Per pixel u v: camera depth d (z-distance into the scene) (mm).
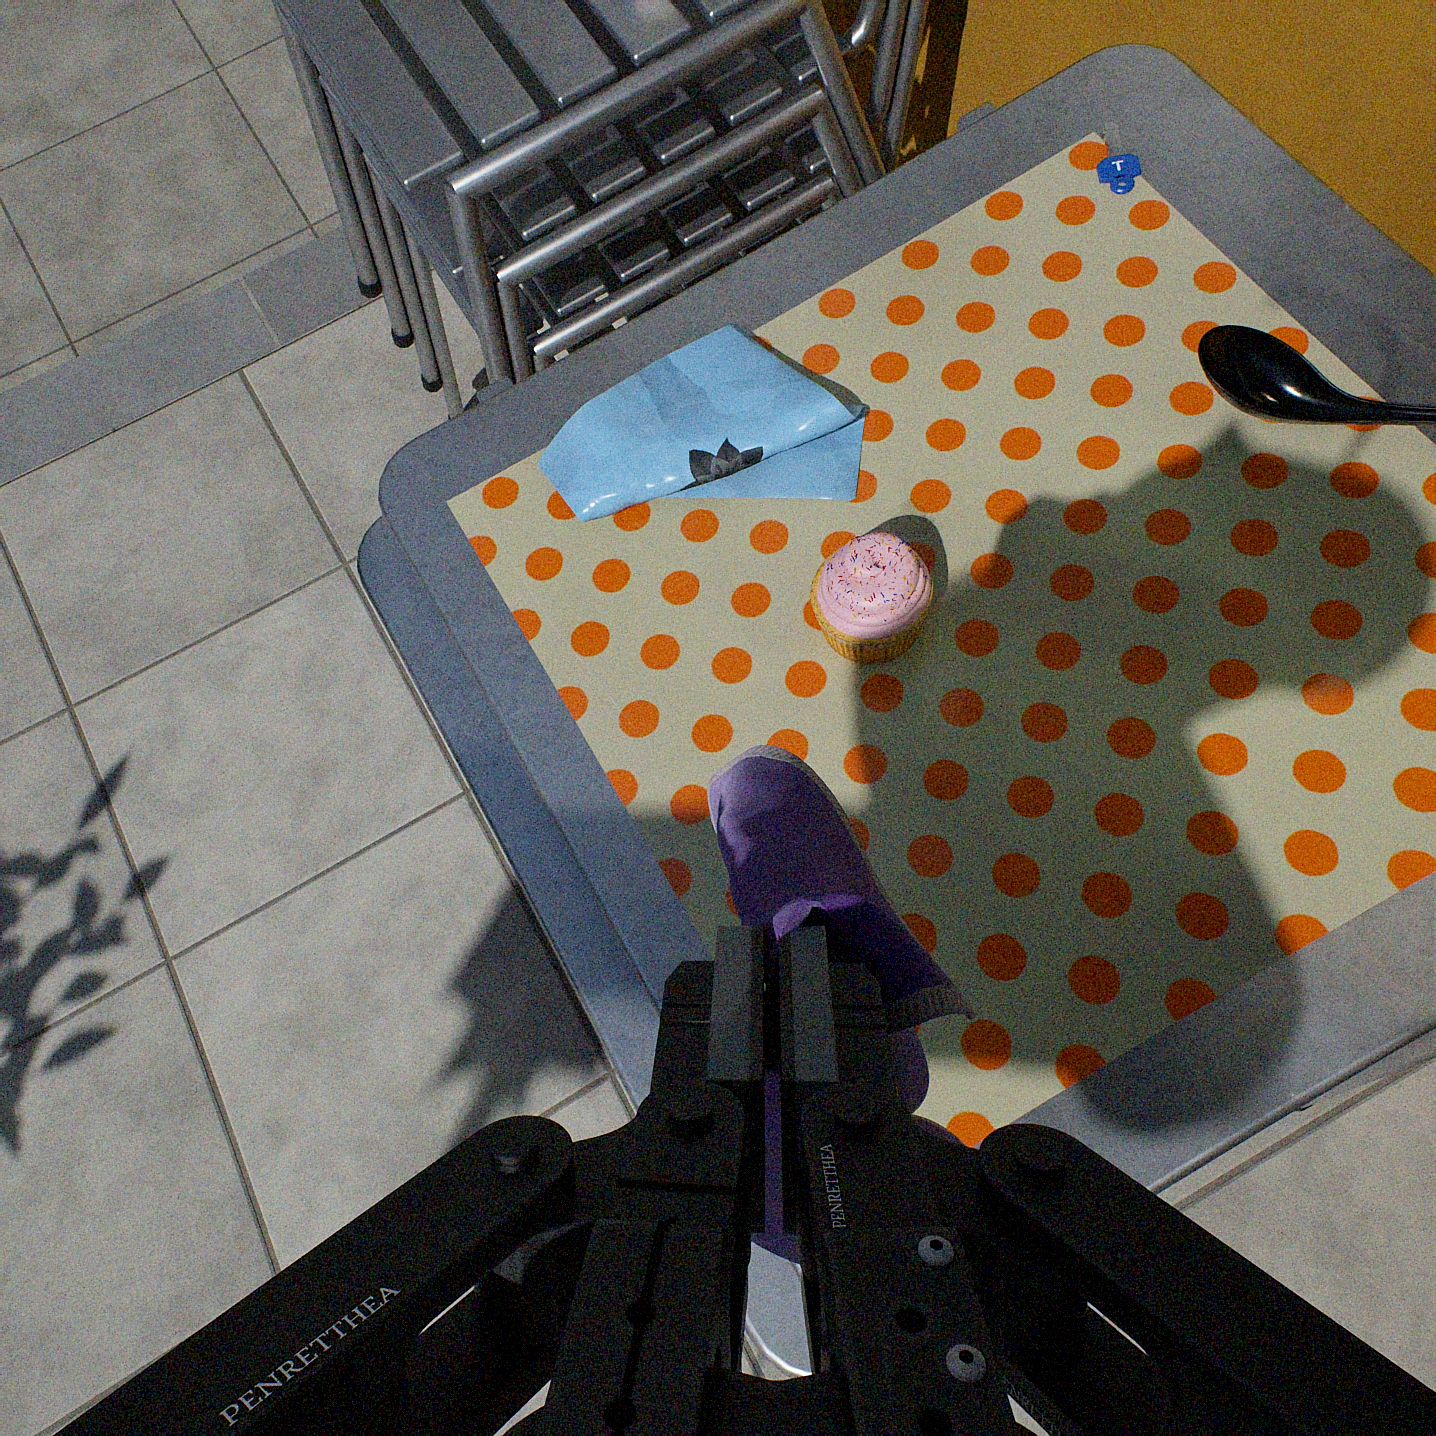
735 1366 127
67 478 1791
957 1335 100
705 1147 128
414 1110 1366
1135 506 649
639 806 621
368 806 1521
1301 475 642
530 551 692
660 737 635
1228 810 579
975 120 799
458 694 714
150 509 1750
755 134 1016
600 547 686
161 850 1537
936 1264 107
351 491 1717
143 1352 1311
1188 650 613
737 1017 150
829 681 634
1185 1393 108
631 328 745
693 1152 127
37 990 1486
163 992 1462
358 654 1611
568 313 1092
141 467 1782
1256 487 643
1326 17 810
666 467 676
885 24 1043
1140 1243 116
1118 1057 544
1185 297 695
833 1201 120
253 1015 1435
